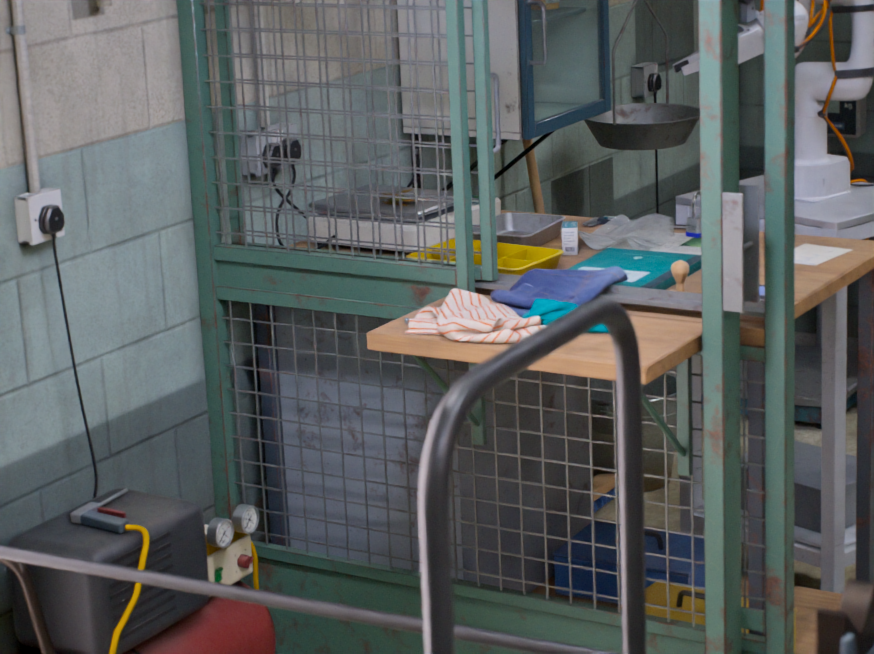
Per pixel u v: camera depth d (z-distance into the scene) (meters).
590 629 3.901
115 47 3.887
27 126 3.680
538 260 4.059
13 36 3.653
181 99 4.070
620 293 3.742
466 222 3.814
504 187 5.196
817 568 4.874
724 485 3.569
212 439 4.254
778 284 3.505
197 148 4.086
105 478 3.990
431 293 3.900
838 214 4.262
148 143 3.997
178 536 3.739
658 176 5.950
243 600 2.791
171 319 4.113
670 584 4.162
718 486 3.573
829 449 4.328
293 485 4.329
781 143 3.439
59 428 3.862
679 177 6.072
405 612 4.123
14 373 3.743
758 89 6.342
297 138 3.978
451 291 3.739
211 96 4.149
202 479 4.253
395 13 4.691
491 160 3.799
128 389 4.022
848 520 4.506
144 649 3.752
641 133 5.145
